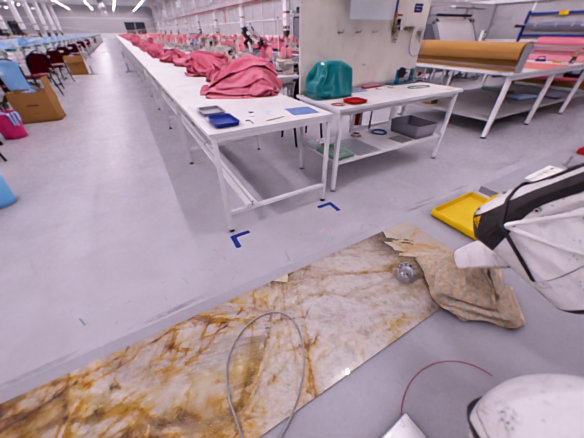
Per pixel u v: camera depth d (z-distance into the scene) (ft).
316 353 1.679
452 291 1.883
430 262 2.225
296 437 1.339
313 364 1.624
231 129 5.341
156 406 1.446
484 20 28.094
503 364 1.626
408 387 1.524
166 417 1.405
